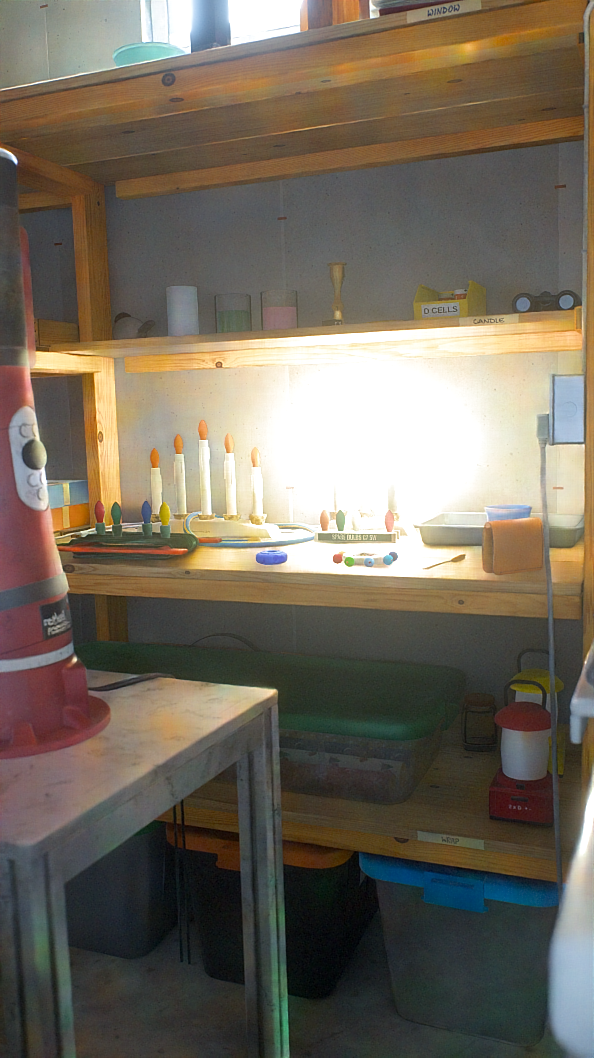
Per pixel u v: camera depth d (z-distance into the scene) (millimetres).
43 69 2291
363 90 1642
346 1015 1686
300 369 2143
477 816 1570
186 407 2265
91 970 1847
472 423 2012
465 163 1947
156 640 2384
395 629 2139
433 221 1987
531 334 1901
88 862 817
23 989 776
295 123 1817
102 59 2227
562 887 1437
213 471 2260
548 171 1889
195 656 2052
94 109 1584
